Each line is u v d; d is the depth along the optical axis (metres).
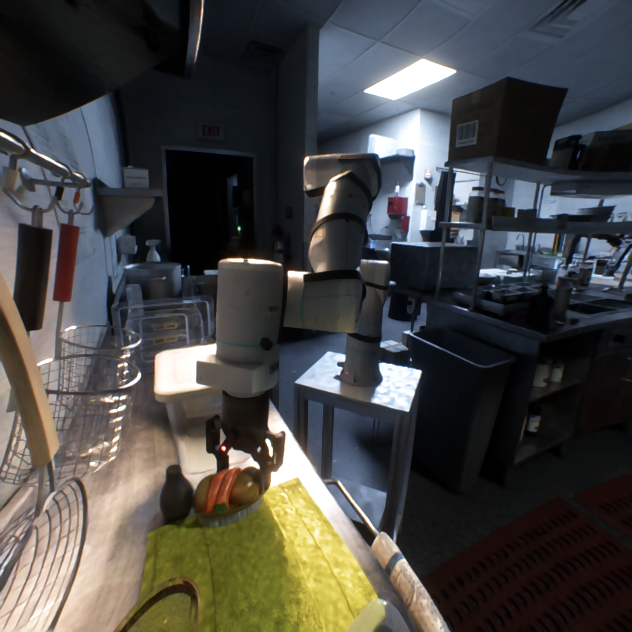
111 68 0.625
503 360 1.610
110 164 1.857
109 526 0.505
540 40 3.469
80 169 1.029
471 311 1.813
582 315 1.801
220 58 3.708
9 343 0.279
